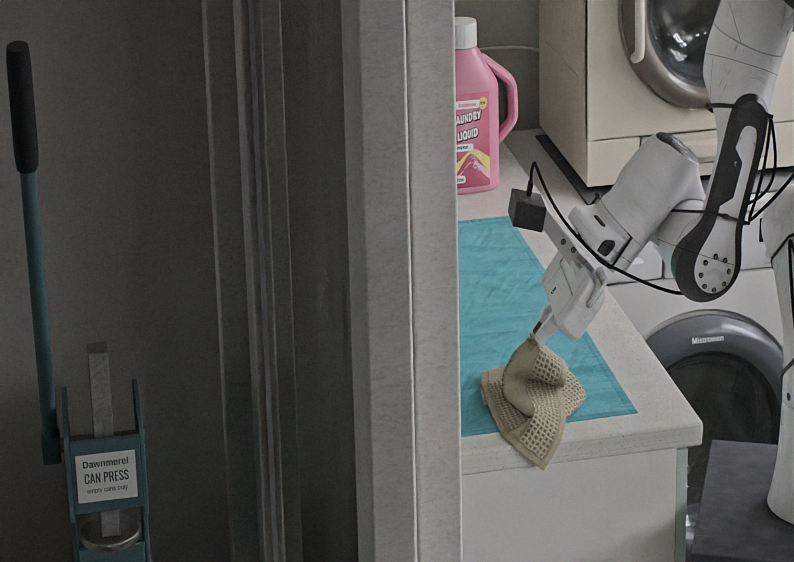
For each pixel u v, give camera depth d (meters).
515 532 2.818
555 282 2.883
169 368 2.465
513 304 3.231
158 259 2.423
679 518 2.864
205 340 2.464
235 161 2.344
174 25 2.346
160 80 2.362
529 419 2.782
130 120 2.368
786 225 2.732
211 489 2.521
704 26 4.118
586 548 2.847
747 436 4.131
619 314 3.181
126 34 2.338
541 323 2.879
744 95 2.724
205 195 2.412
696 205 2.816
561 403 2.840
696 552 2.726
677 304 3.836
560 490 2.813
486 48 4.200
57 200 2.379
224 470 2.518
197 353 2.467
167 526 2.524
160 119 2.375
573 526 2.833
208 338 2.464
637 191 2.787
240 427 2.440
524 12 4.228
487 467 2.776
